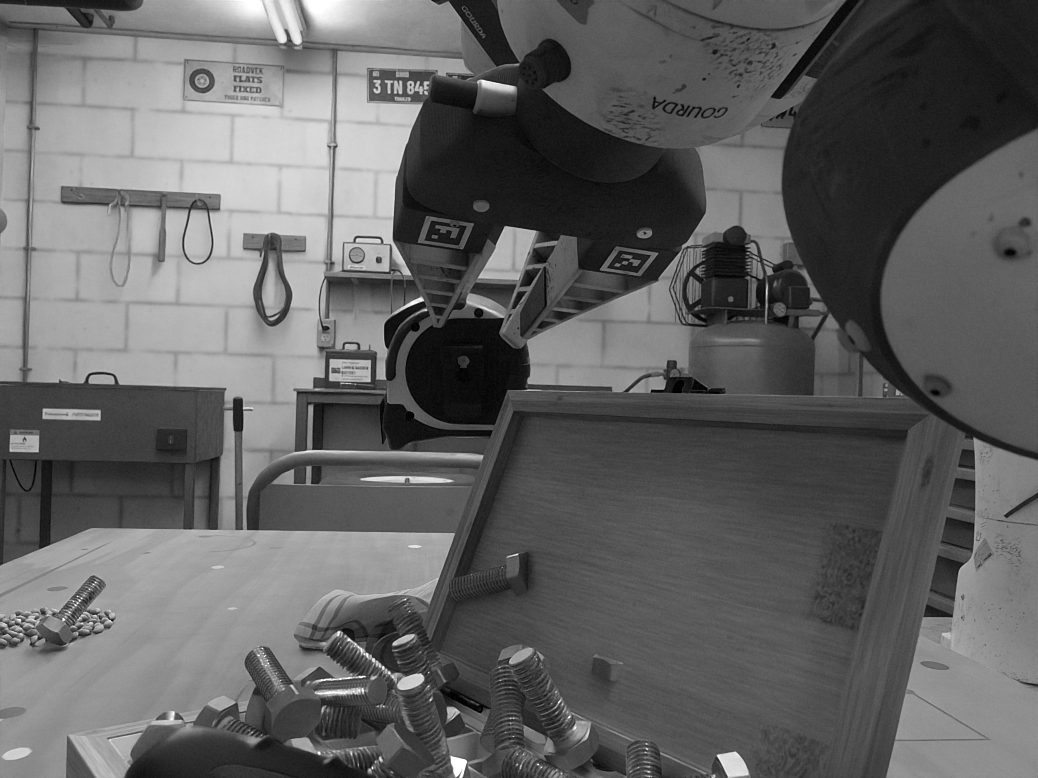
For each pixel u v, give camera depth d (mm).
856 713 227
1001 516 836
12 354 3726
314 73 3855
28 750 325
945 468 242
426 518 1274
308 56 3853
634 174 295
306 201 3851
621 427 345
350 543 792
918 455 244
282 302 3841
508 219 321
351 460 1251
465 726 314
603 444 349
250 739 177
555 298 391
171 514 3792
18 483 3633
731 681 264
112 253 3768
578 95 242
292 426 3845
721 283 3653
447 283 390
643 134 247
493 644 348
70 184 3751
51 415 3253
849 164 136
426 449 3904
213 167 3811
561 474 360
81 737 292
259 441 3830
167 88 3792
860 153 133
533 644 332
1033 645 806
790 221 164
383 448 3885
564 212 317
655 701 281
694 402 314
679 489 310
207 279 3808
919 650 497
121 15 3565
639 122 243
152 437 3290
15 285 3728
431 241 344
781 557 269
